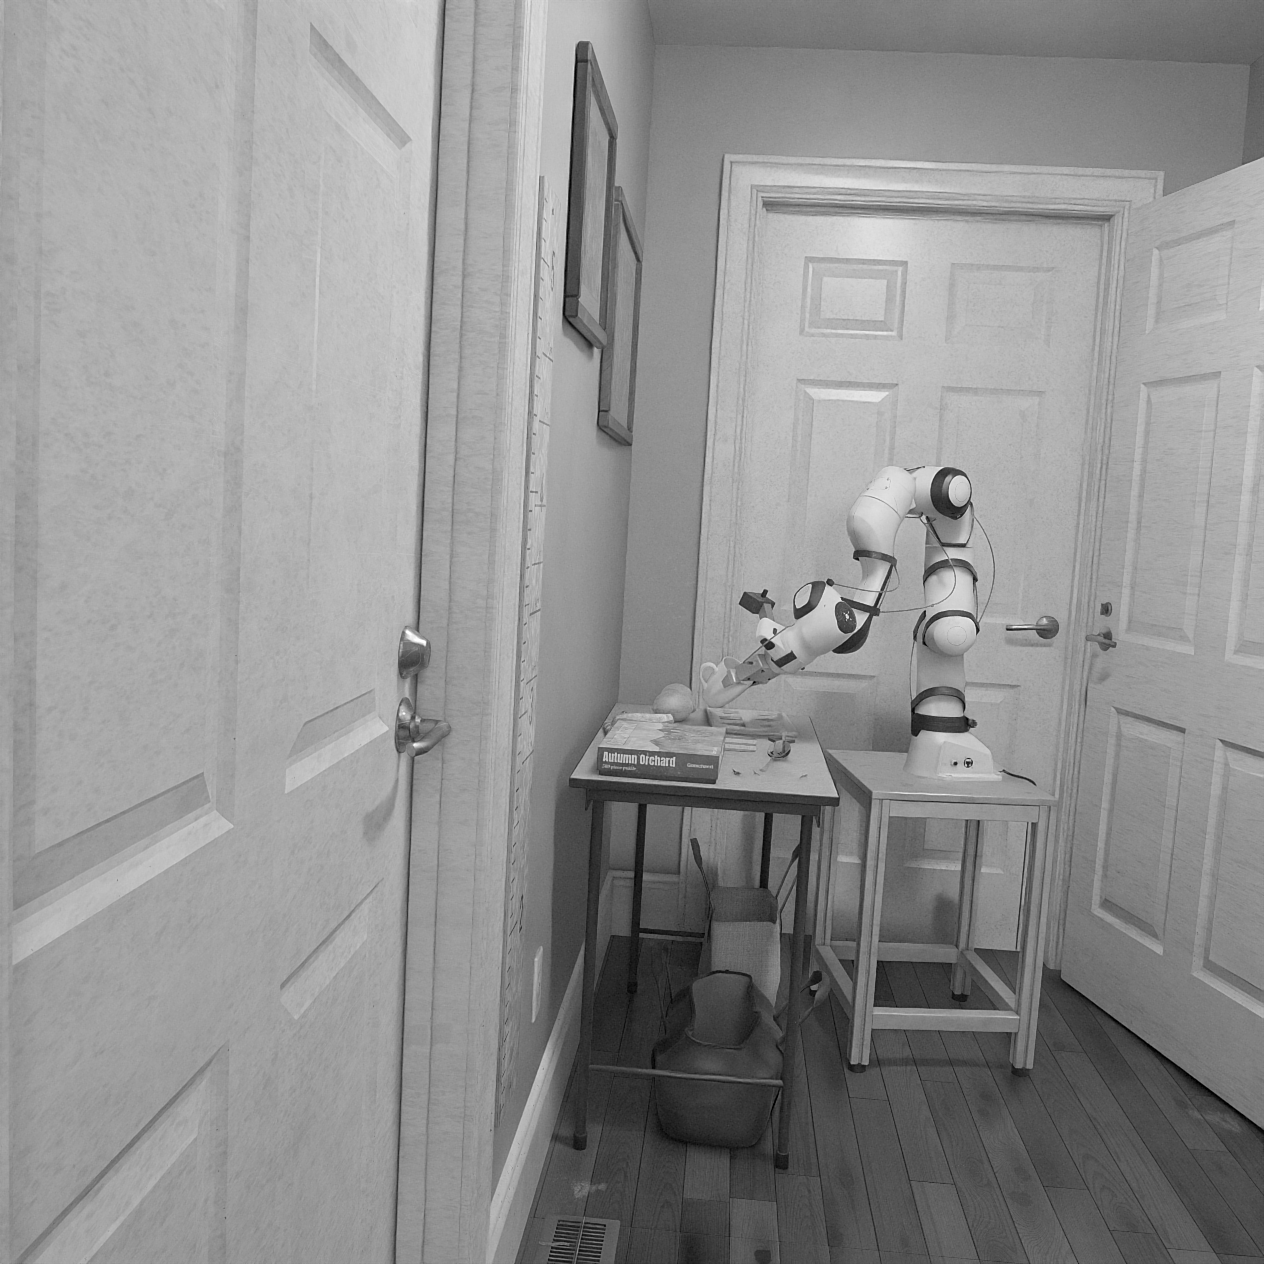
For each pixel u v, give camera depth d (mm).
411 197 1388
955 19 3133
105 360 749
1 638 492
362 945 1395
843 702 3636
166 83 801
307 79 1044
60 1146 747
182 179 833
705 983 2827
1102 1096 2767
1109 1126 2627
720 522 3513
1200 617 2905
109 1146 811
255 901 1049
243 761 1003
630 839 3636
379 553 1364
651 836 3630
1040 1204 2307
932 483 2810
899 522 2795
